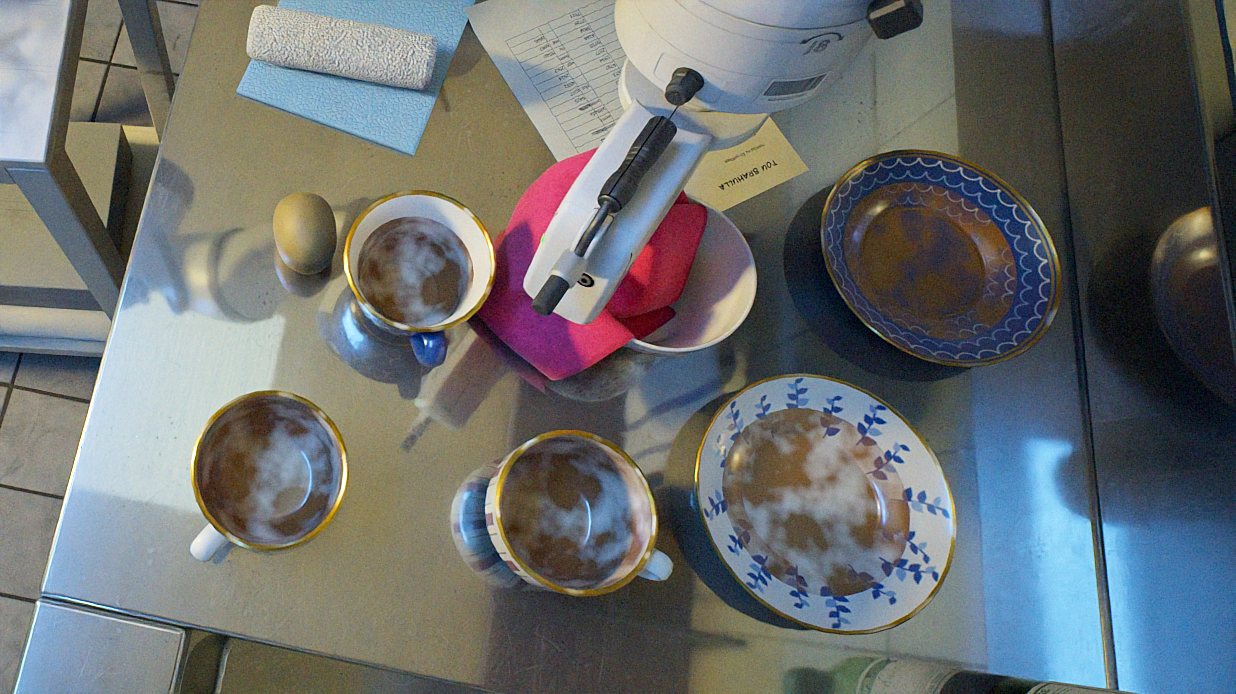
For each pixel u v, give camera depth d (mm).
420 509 501
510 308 506
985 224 544
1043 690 436
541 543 486
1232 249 453
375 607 484
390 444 513
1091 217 538
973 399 519
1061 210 558
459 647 477
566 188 494
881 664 473
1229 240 455
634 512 459
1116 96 537
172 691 472
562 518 490
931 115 581
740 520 488
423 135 578
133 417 519
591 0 611
